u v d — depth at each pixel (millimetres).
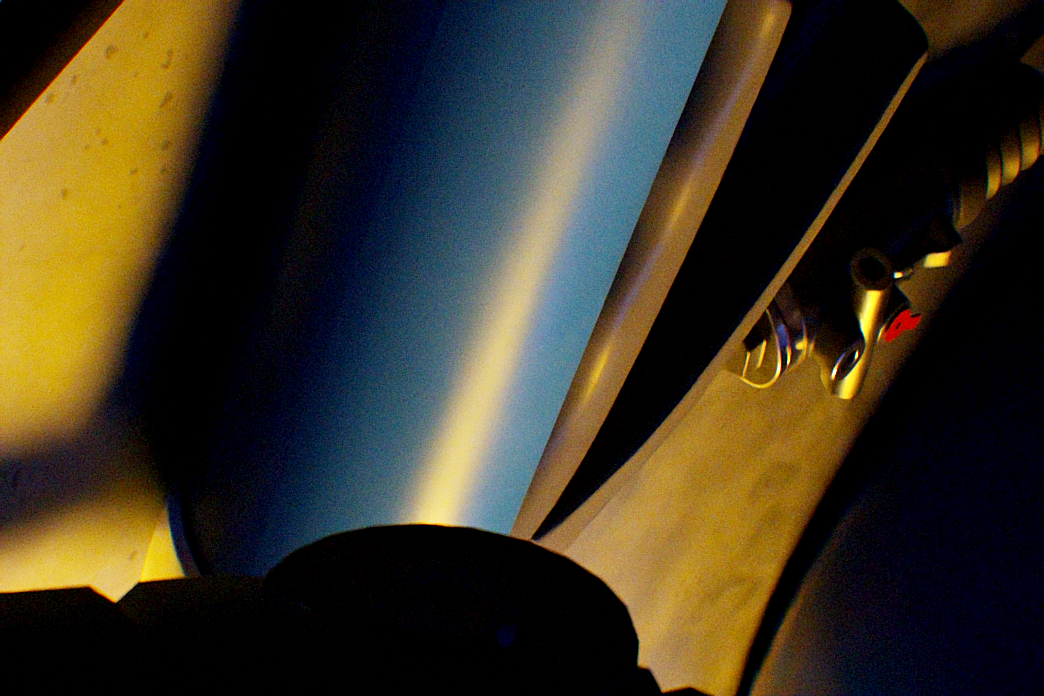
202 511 467
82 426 468
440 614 95
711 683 764
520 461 450
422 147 410
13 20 322
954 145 624
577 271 425
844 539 733
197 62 430
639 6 395
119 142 429
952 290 714
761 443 685
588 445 530
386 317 426
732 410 660
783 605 756
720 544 706
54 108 413
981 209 694
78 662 90
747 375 607
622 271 507
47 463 468
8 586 482
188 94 434
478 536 102
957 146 624
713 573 715
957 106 646
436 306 422
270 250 445
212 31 428
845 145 559
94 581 501
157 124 433
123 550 502
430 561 98
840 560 733
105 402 469
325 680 91
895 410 737
